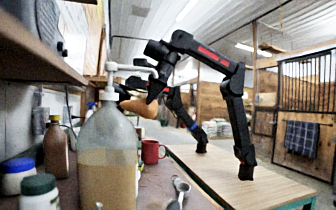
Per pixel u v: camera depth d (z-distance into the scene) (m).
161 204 0.423
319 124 2.347
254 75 4.031
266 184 0.564
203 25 4.692
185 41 0.536
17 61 0.218
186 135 6.926
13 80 0.413
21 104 0.491
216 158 0.903
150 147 0.732
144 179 0.577
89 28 1.587
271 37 4.854
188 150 1.057
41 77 0.379
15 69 0.278
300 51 2.800
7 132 0.425
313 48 2.562
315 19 3.477
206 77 13.449
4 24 0.129
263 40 5.190
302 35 4.351
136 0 3.516
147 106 0.494
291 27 4.018
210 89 7.160
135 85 0.805
